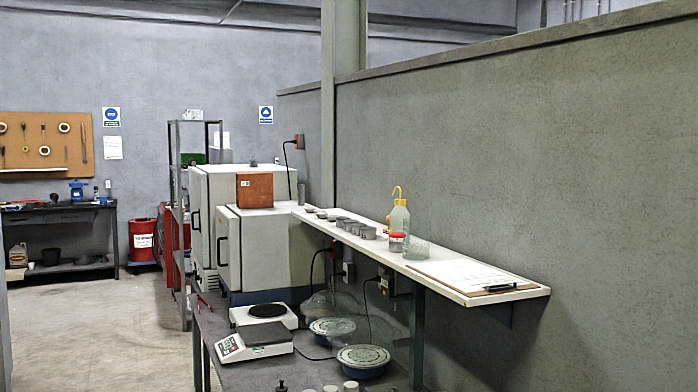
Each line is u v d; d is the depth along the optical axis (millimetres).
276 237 2718
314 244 2805
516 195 1512
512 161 1521
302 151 3319
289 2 7432
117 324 4932
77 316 5134
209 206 3076
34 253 6575
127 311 5280
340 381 2008
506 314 1544
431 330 1978
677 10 1040
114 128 6756
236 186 2906
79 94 6555
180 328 4843
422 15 8267
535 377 1474
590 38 1250
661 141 1096
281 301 2772
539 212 1431
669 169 1083
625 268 1190
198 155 5145
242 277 2677
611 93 1203
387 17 7824
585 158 1279
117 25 6627
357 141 2528
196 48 7025
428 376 2013
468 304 1302
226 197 3102
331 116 2774
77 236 6740
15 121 6308
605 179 1229
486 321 1667
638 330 1166
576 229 1315
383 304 2346
